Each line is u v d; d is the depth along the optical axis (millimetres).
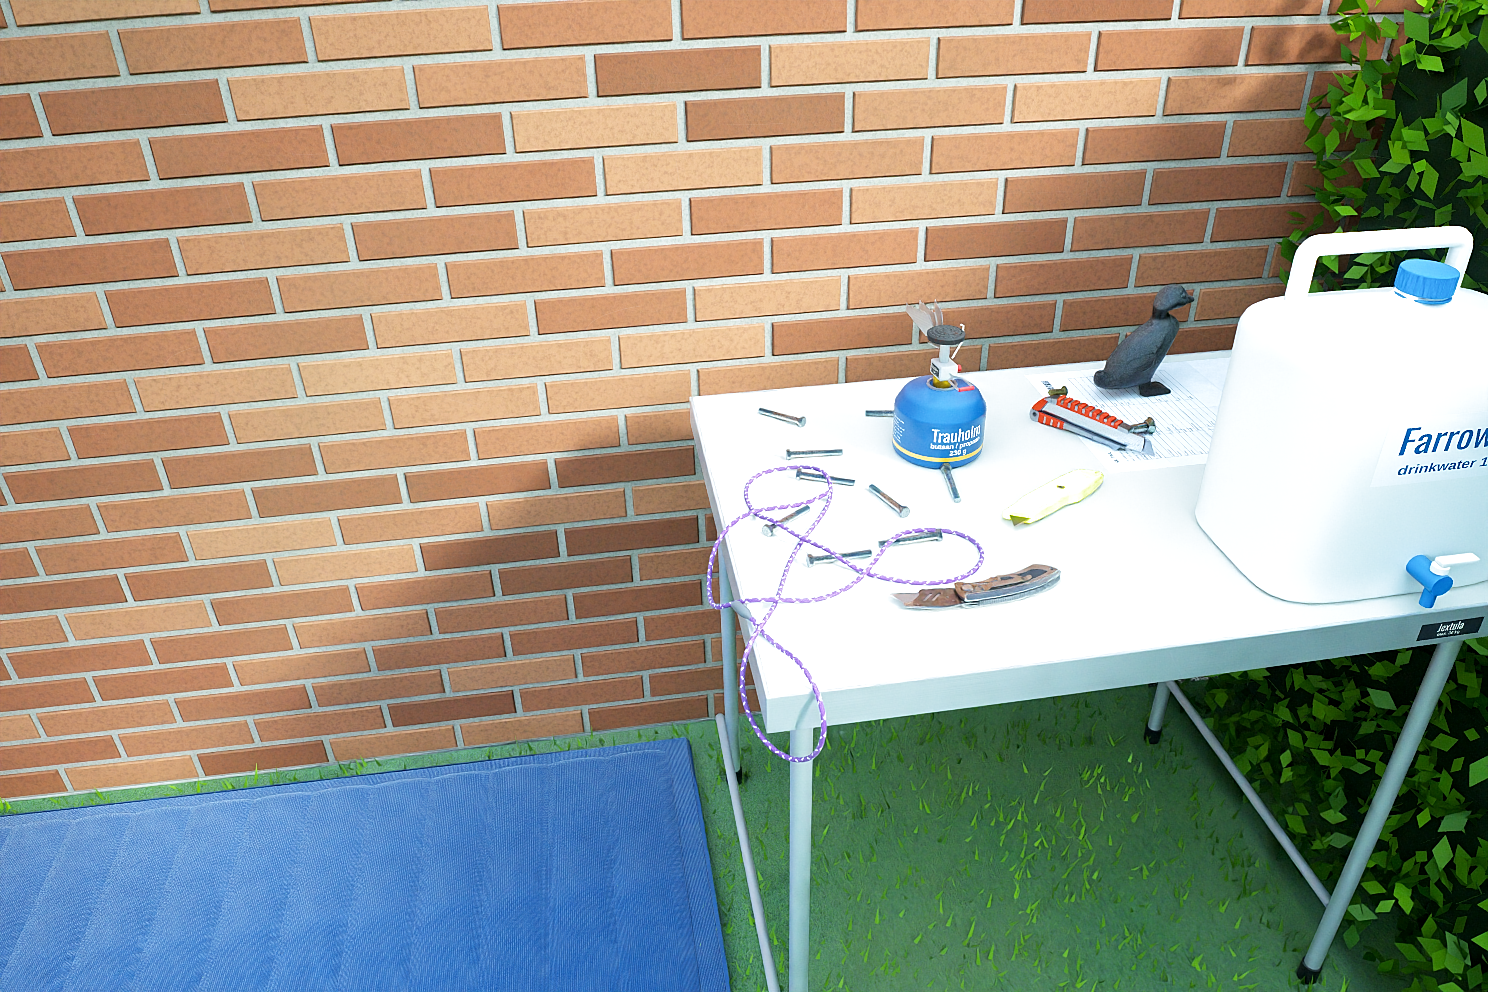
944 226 1503
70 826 1699
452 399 1525
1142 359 1379
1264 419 1007
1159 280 1597
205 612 1647
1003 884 1602
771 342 1559
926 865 1636
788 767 1817
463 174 1366
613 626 1777
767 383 1588
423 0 1259
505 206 1400
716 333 1535
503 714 1846
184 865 1628
